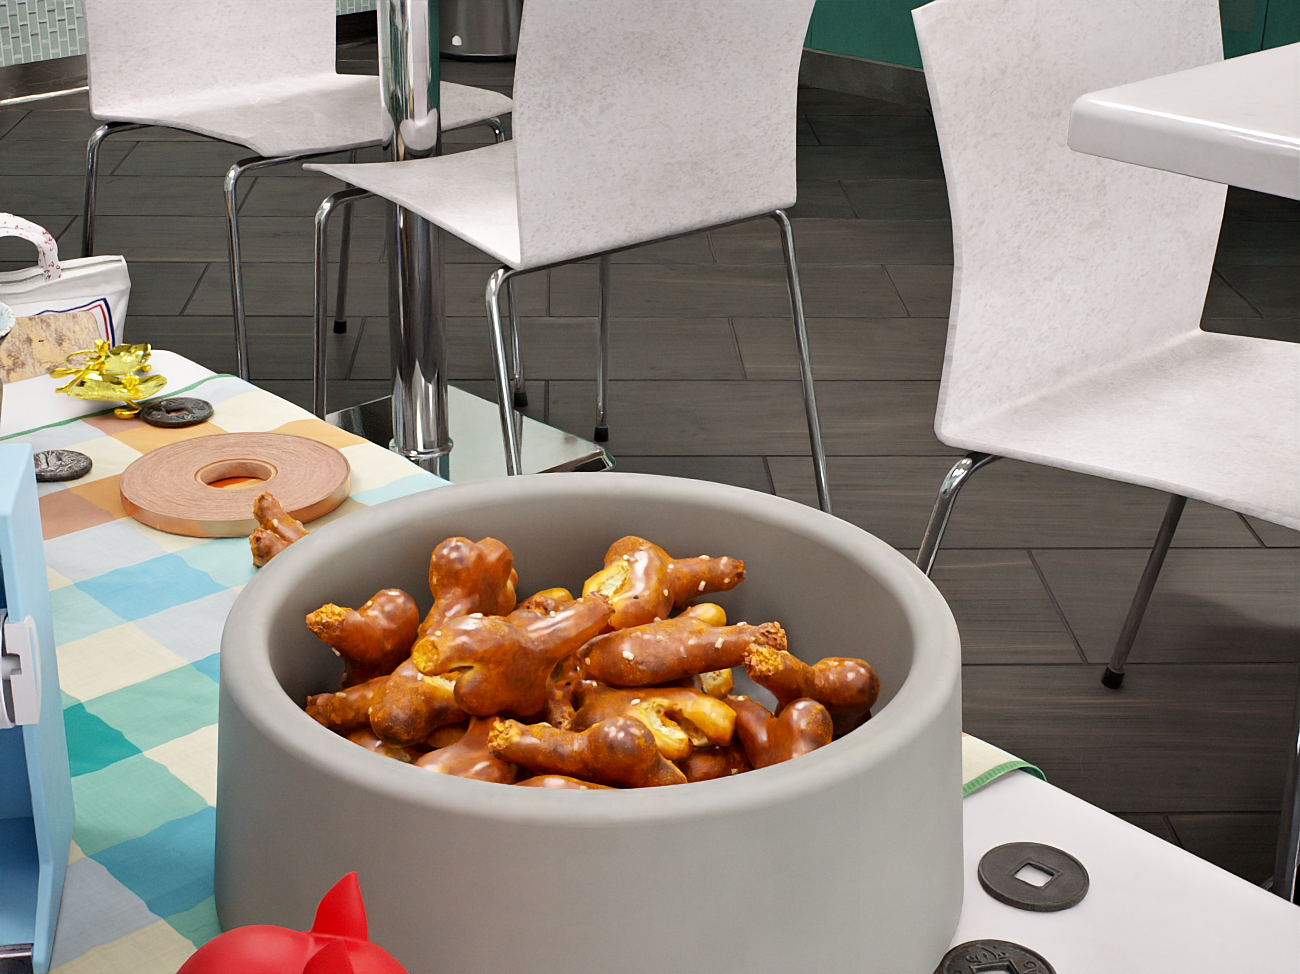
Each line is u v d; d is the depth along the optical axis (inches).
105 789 20.85
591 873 15.63
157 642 23.88
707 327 128.63
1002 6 65.05
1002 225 65.16
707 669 19.08
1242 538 99.66
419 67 96.91
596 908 15.73
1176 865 19.94
